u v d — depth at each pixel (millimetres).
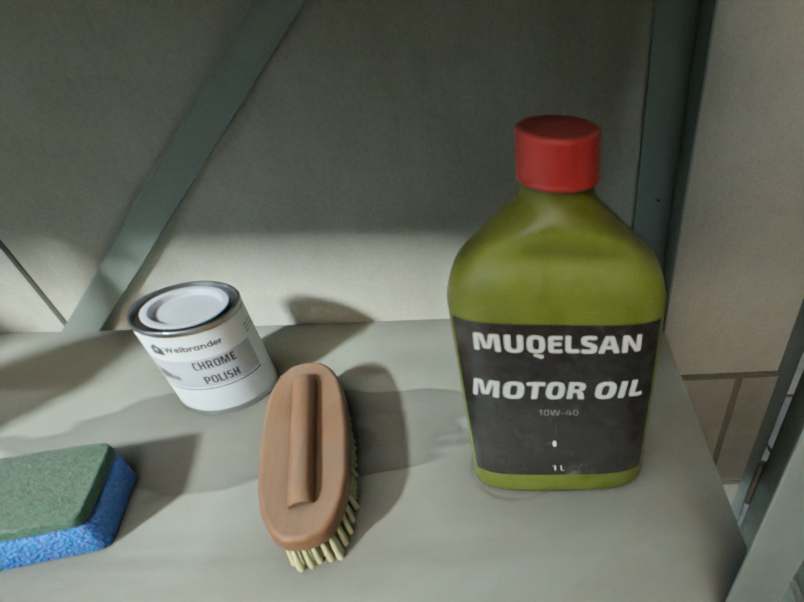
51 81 354
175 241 434
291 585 314
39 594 302
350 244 457
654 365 310
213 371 385
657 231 487
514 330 276
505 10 361
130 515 341
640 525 360
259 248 448
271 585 314
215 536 334
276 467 333
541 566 334
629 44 385
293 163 407
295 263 461
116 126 375
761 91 420
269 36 348
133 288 456
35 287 443
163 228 420
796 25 392
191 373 380
